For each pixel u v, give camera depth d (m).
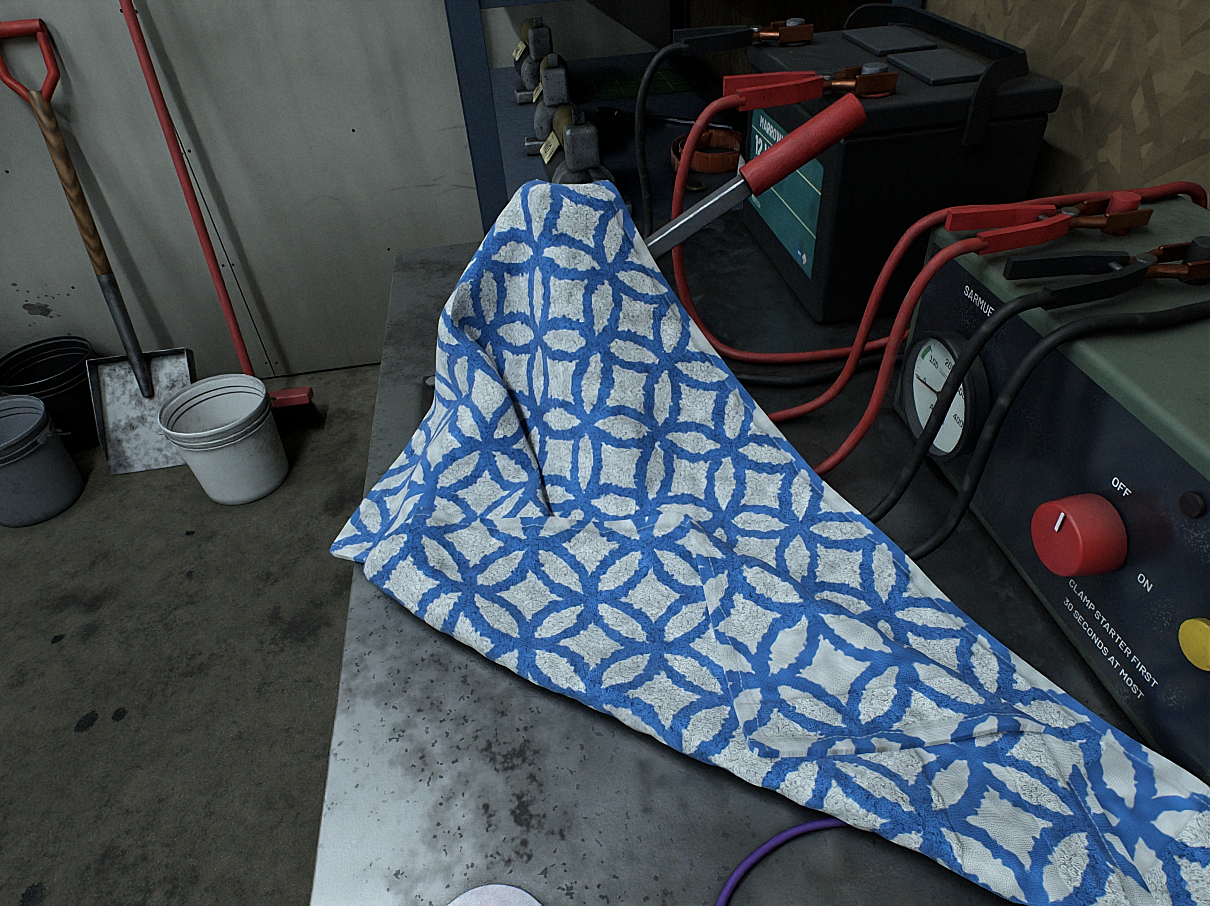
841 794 0.345
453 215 2.042
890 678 0.396
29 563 1.736
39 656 1.533
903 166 0.606
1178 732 0.350
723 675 0.410
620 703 0.390
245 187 1.917
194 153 1.850
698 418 0.523
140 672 1.488
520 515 0.491
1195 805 0.336
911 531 0.492
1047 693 0.394
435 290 0.786
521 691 0.419
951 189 0.624
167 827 1.250
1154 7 0.546
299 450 1.995
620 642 0.428
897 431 0.569
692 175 1.203
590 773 0.381
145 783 1.311
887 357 0.477
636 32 1.835
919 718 0.380
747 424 0.524
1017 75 0.580
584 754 0.389
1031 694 0.395
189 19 1.681
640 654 0.421
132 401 1.975
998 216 0.463
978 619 0.437
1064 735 0.377
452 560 0.460
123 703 1.437
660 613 0.444
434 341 0.709
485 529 0.481
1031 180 0.700
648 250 0.546
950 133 0.595
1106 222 0.451
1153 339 0.377
